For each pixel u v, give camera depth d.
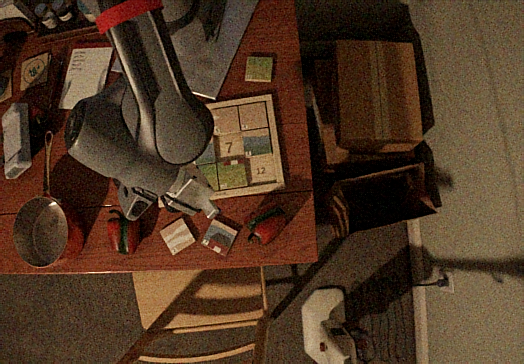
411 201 1.446
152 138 0.450
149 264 0.901
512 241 0.845
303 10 1.404
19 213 0.837
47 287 1.621
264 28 0.984
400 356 1.571
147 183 0.578
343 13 1.436
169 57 0.415
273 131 0.930
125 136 0.525
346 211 1.308
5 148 0.900
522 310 0.795
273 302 1.611
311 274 1.626
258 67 0.956
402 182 1.548
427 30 1.237
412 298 1.606
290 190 0.923
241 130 0.930
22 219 0.857
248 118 0.932
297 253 0.902
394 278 1.620
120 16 0.361
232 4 0.986
